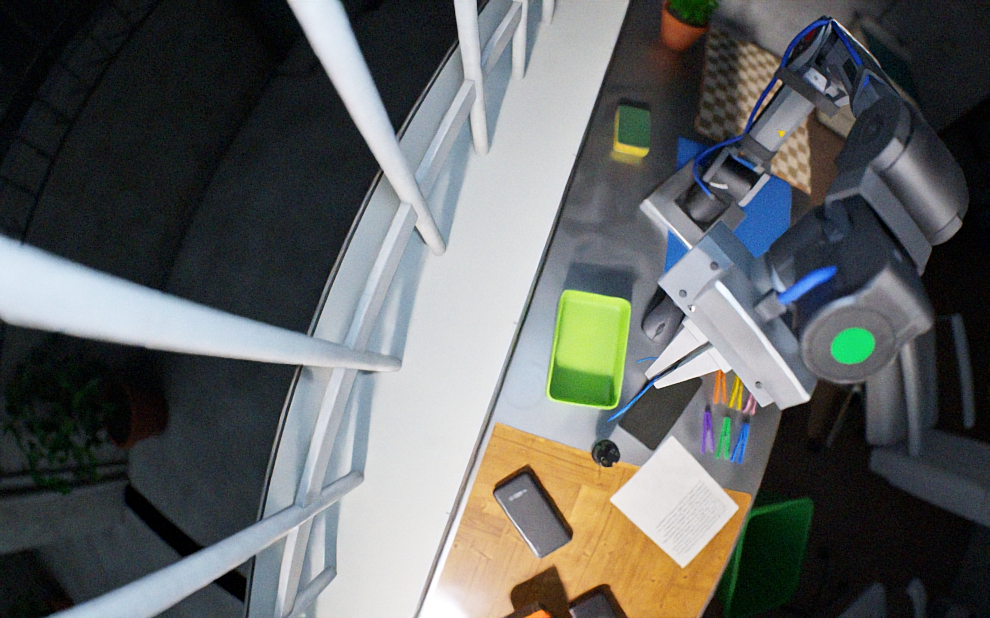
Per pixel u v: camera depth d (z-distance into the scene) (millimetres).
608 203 670
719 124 706
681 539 576
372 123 174
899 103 109
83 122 740
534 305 640
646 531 579
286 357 170
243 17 1309
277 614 217
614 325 633
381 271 262
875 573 1269
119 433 1188
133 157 1098
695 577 563
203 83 1313
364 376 373
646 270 651
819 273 150
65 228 834
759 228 668
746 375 263
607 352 626
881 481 1369
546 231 398
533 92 427
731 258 239
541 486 593
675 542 575
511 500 577
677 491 590
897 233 129
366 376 373
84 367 1079
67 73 539
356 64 135
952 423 1404
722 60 741
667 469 597
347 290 387
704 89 721
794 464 1401
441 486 357
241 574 1345
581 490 592
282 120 1718
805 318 157
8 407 514
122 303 70
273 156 1681
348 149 1680
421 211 288
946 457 697
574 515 585
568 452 602
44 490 731
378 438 364
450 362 376
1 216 460
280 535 197
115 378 1204
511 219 400
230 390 1494
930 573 1217
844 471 1387
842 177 151
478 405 370
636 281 648
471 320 383
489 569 569
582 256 654
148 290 1455
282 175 1662
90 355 1114
